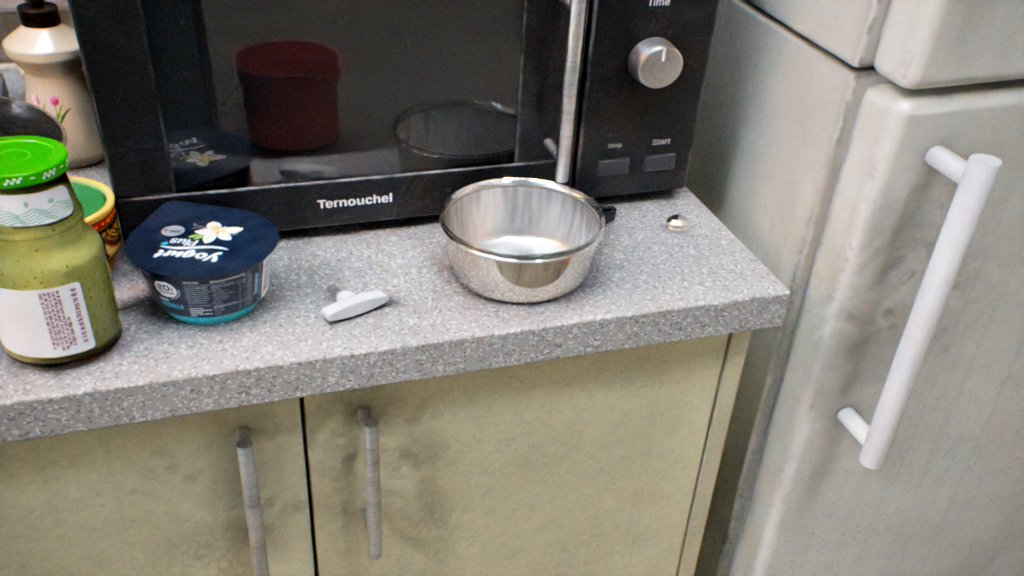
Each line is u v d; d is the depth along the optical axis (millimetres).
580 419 928
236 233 779
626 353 895
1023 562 1266
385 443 875
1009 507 1182
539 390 891
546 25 828
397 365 774
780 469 1038
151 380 719
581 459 962
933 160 815
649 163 935
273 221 863
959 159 800
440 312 802
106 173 972
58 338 704
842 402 984
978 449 1096
